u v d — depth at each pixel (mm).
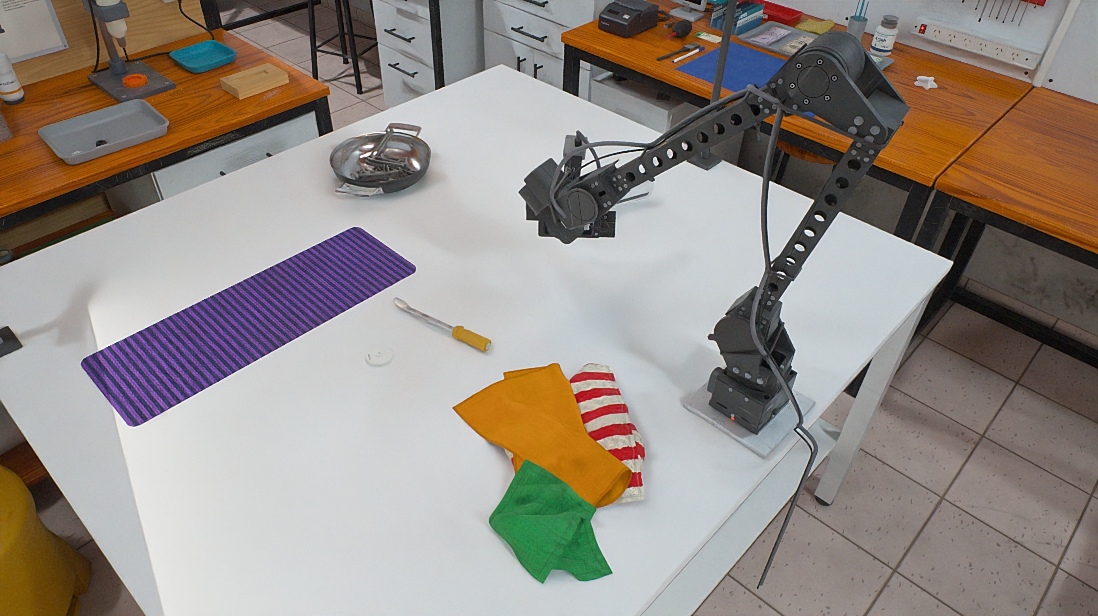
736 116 971
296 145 1977
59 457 1109
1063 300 2483
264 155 1921
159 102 1858
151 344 1285
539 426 1127
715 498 1083
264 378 1237
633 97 2450
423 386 1232
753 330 1034
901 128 2000
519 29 2953
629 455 1096
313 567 988
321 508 1056
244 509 1051
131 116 1797
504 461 1123
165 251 1485
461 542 1021
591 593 970
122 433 1146
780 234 1573
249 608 944
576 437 1113
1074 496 2067
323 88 1933
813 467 1832
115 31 1797
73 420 1162
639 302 1401
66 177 1595
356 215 1591
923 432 2228
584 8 2707
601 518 1054
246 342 1294
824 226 950
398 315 1359
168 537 1016
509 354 1292
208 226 1550
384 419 1178
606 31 2452
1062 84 2180
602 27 2440
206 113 1819
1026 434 2230
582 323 1354
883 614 1802
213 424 1163
